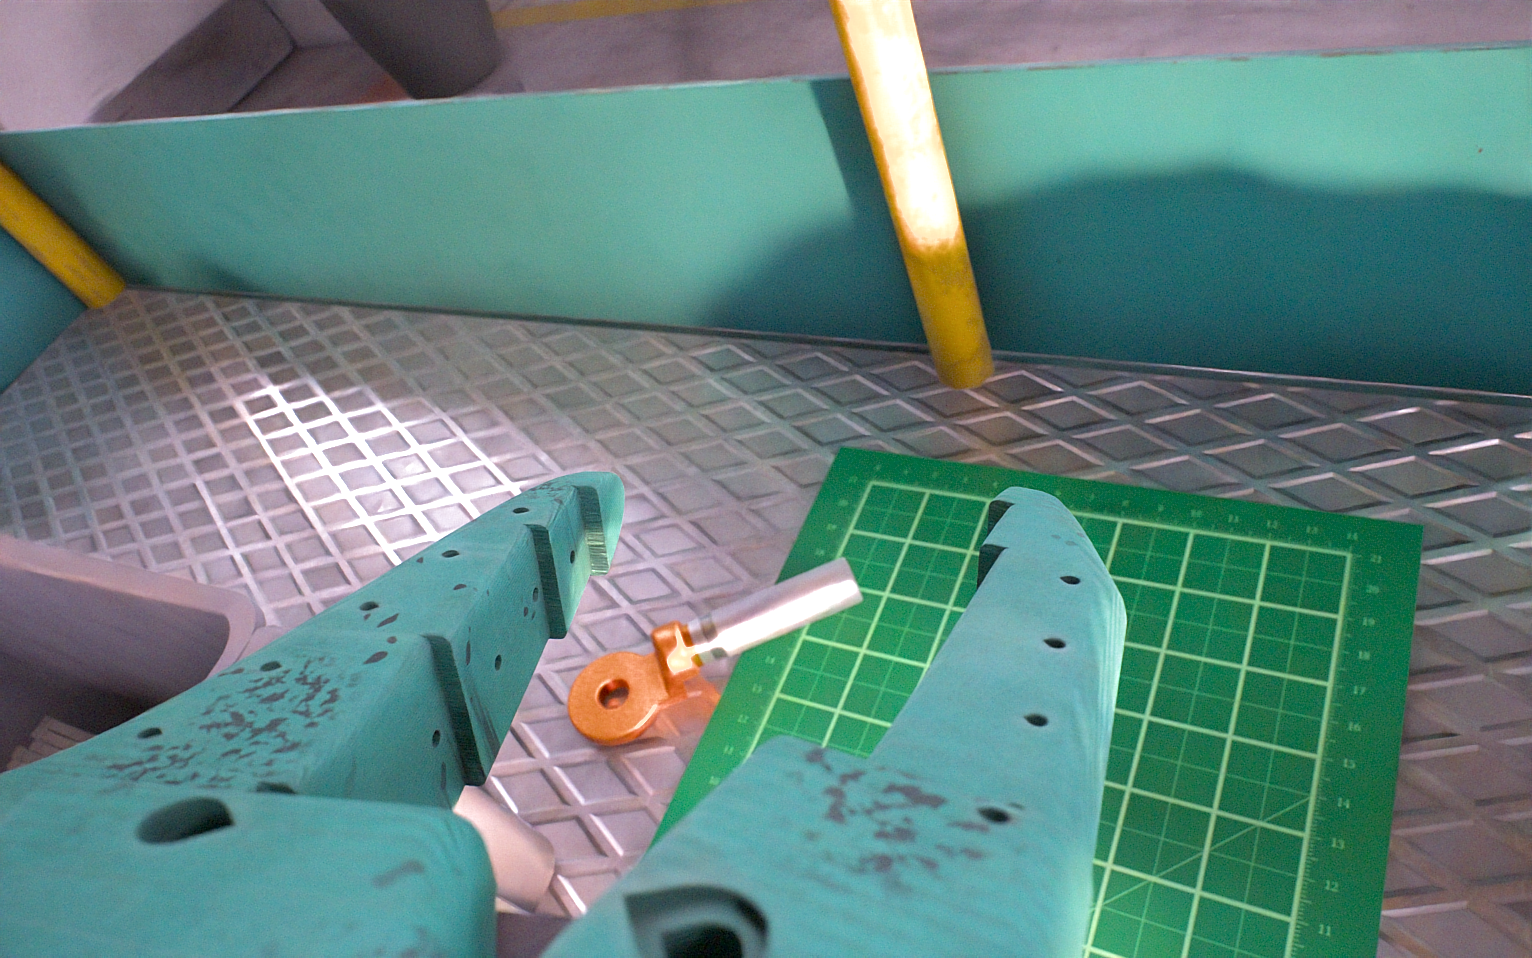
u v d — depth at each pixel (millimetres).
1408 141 311
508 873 340
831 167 414
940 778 66
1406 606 329
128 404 678
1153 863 305
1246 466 383
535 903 354
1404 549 341
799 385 486
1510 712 302
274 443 594
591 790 384
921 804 50
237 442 607
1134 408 416
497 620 93
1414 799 295
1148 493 386
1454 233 328
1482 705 305
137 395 682
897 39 329
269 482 571
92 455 652
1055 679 76
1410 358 375
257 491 569
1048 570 90
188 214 668
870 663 378
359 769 73
